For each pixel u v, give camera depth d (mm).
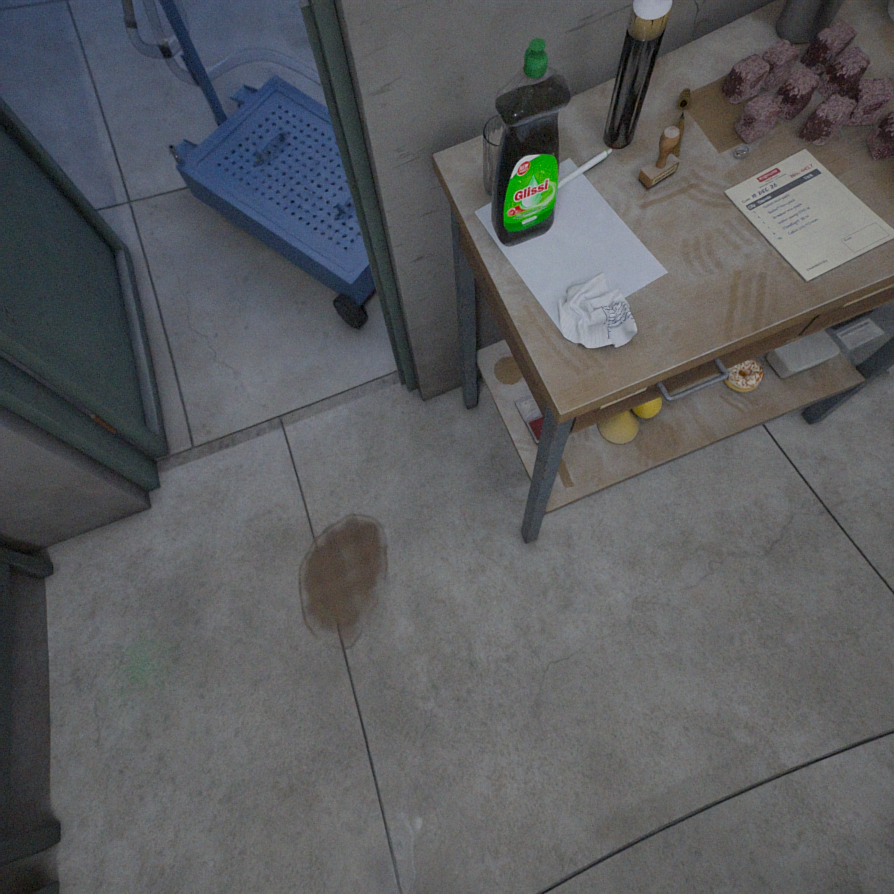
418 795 1428
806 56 1077
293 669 1554
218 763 1483
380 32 906
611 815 1396
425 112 1031
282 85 2186
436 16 922
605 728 1462
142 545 1716
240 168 2192
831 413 1767
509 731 1468
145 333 1993
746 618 1550
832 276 917
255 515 1733
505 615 1577
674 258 951
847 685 1486
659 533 1647
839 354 1561
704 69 1105
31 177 1744
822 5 1058
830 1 1055
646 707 1477
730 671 1502
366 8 876
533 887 1354
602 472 1465
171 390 1923
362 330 1985
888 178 979
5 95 2456
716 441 1494
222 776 1472
